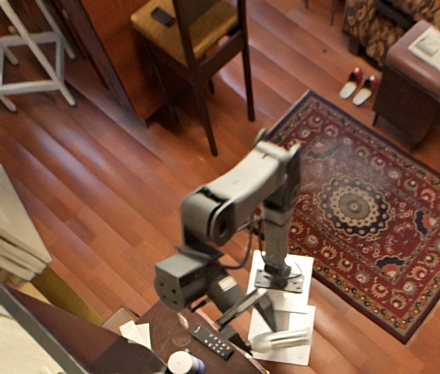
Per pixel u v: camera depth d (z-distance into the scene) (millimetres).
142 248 1573
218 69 1324
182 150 1680
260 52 1802
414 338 1475
